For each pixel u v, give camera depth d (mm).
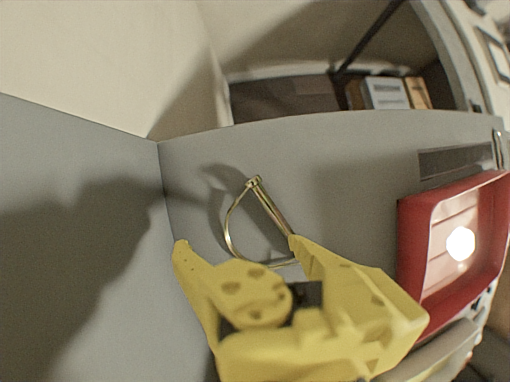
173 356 96
